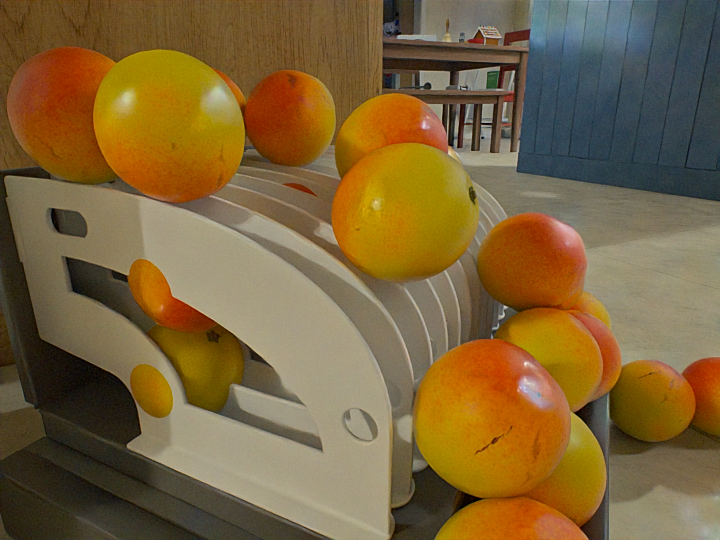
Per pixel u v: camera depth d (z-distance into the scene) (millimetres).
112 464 328
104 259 291
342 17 691
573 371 304
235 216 275
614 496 405
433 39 3293
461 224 233
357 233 237
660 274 948
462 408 214
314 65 692
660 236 1231
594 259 1046
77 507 296
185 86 227
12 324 339
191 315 279
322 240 289
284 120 363
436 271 247
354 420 276
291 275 228
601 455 270
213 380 306
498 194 1864
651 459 447
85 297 314
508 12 5344
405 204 224
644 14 1831
